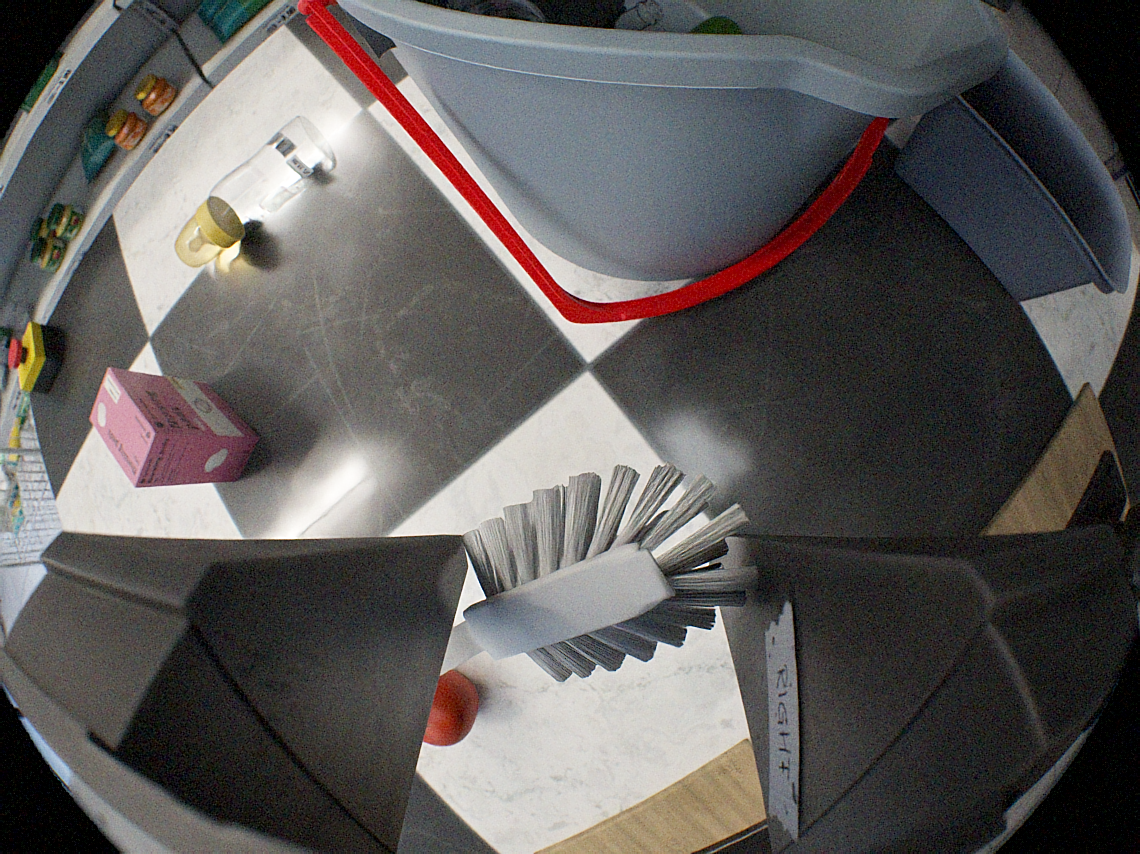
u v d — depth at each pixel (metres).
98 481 0.444
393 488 0.386
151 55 0.608
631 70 0.116
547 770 0.355
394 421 0.390
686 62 0.109
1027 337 0.319
